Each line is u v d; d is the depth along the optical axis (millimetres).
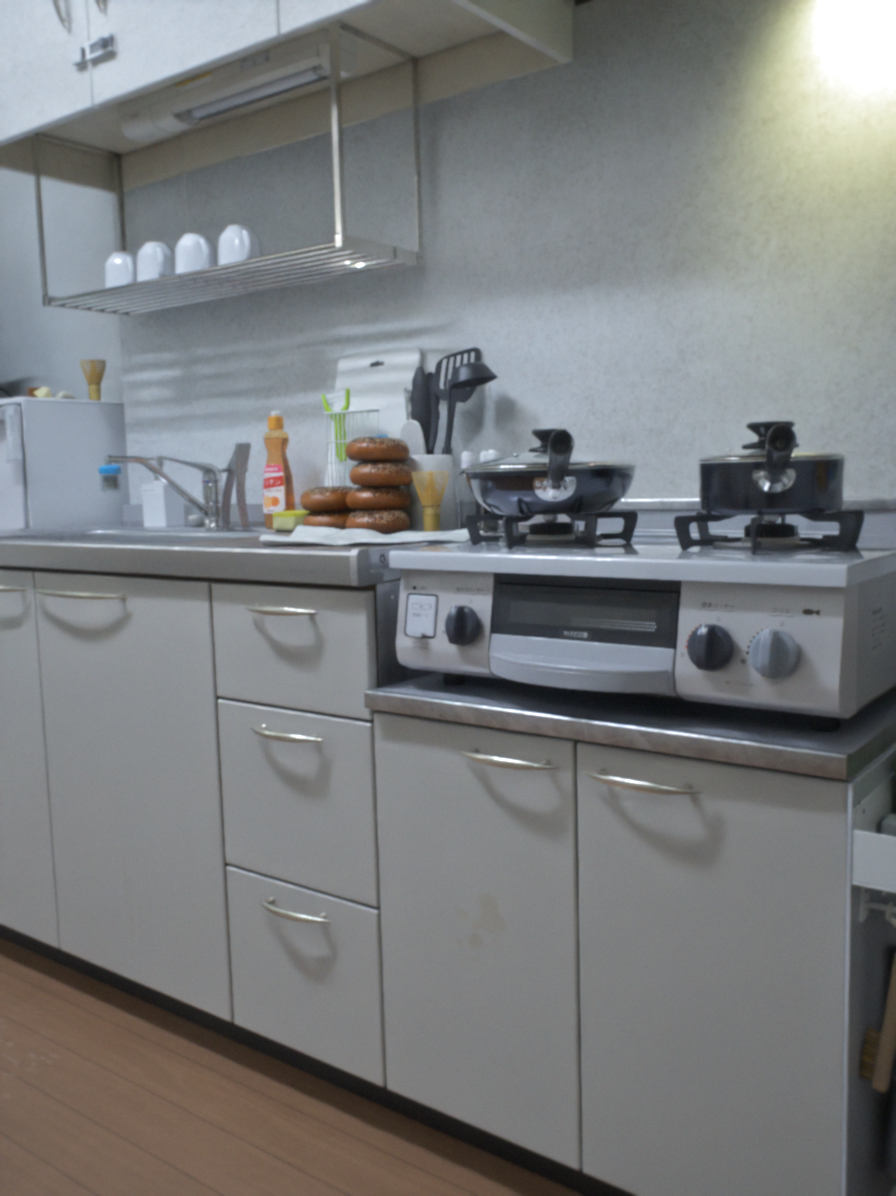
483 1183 1345
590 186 1683
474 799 1273
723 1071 1113
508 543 1292
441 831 1310
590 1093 1217
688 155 1581
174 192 2268
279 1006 1527
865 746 1035
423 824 1326
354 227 1981
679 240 1604
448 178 1843
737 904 1083
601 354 1702
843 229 1461
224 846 1570
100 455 2455
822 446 1509
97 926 1785
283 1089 1563
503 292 1800
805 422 1520
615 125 1646
